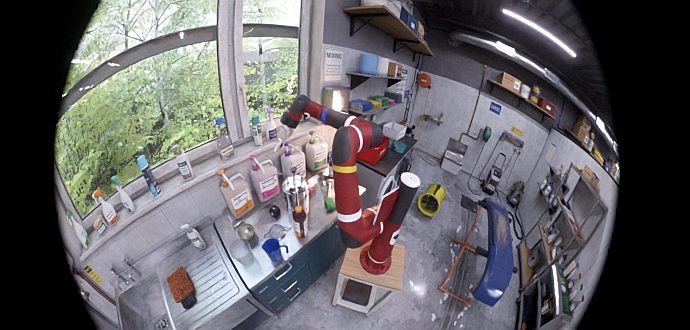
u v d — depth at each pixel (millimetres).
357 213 636
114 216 335
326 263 1552
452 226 2205
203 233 903
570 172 787
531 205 1902
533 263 1107
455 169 3370
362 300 1217
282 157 1249
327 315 1267
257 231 1013
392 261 923
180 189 712
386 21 1251
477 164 3298
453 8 2121
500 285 718
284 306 1208
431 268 1672
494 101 2498
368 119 2283
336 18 1121
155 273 537
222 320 566
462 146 3453
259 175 1054
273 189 1184
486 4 1283
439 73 3184
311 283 1483
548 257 740
